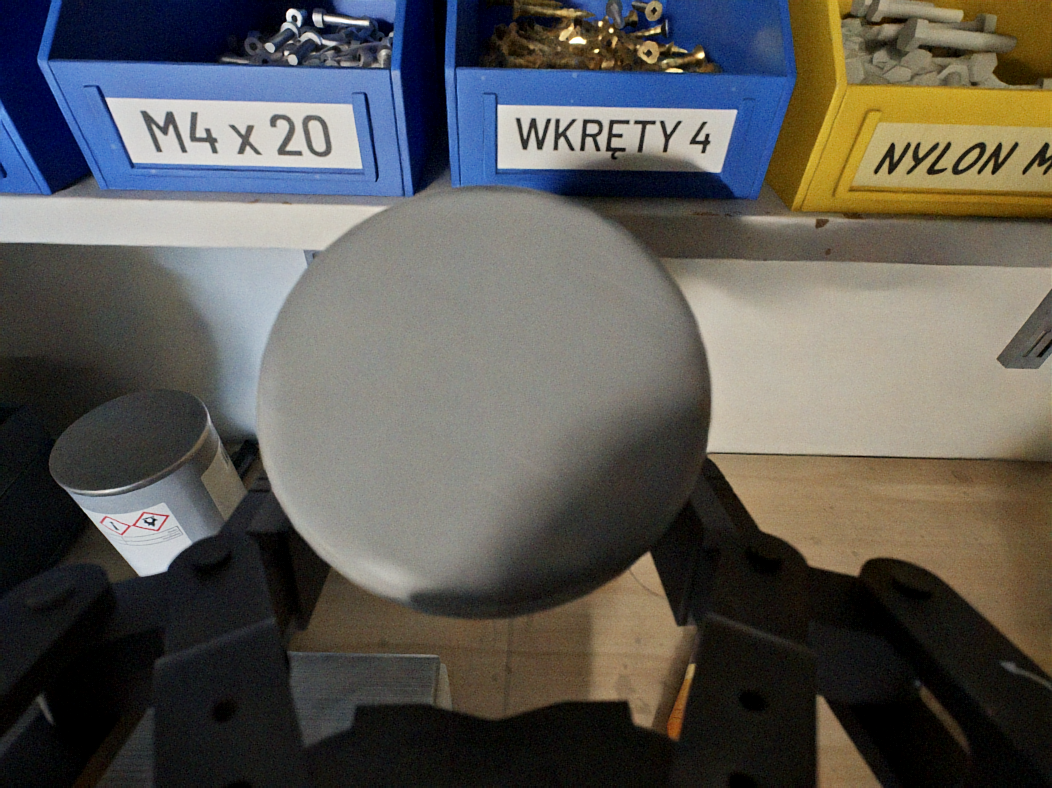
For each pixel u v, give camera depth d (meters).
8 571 0.372
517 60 0.191
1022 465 0.516
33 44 0.160
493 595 0.063
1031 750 0.056
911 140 0.156
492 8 0.272
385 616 0.395
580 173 0.171
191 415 0.271
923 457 0.525
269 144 0.162
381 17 0.273
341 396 0.071
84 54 0.161
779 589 0.076
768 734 0.052
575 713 0.061
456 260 0.078
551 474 0.068
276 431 0.070
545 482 0.067
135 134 0.161
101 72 0.150
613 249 0.079
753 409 0.484
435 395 0.071
